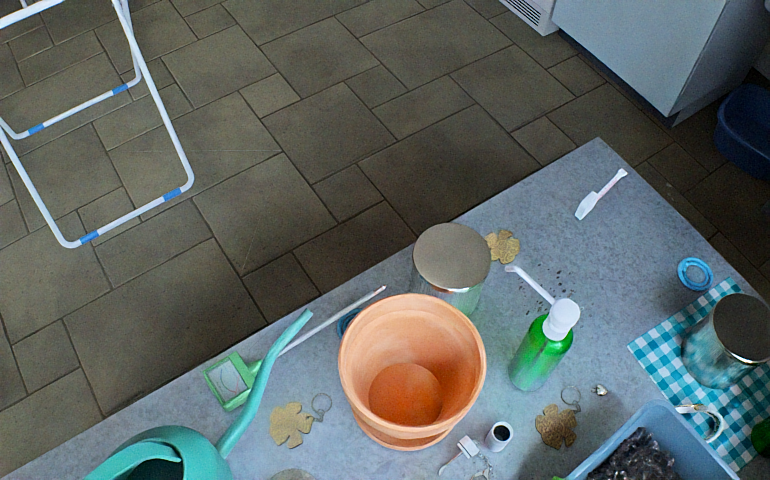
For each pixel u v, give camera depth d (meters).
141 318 1.714
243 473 0.688
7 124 2.107
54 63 2.279
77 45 2.334
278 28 2.381
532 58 2.319
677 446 0.659
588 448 0.709
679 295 0.820
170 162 2.014
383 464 0.698
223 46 2.322
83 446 0.696
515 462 0.701
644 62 1.999
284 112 2.138
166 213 1.905
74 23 2.411
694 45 1.788
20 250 1.823
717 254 0.857
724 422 0.723
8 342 1.660
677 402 0.738
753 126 2.166
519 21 2.436
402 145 2.066
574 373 0.760
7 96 2.186
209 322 1.713
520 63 2.299
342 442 0.711
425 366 0.747
